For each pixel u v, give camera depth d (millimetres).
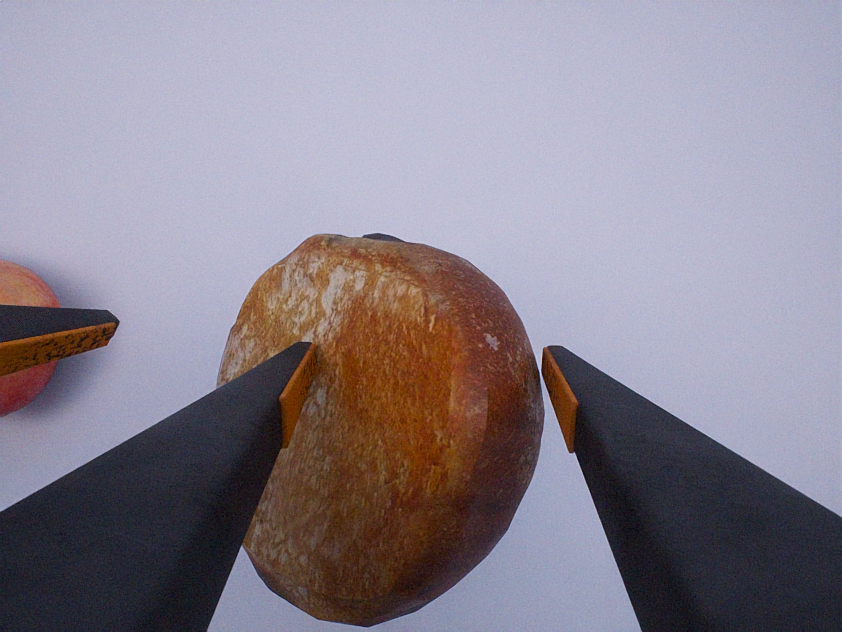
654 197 389
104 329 160
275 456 131
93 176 383
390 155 389
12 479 356
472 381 147
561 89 398
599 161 391
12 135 386
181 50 397
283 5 403
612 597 353
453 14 404
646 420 124
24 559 80
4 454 358
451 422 146
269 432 126
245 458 111
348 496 161
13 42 395
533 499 360
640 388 371
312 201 384
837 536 87
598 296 378
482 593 352
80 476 100
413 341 154
